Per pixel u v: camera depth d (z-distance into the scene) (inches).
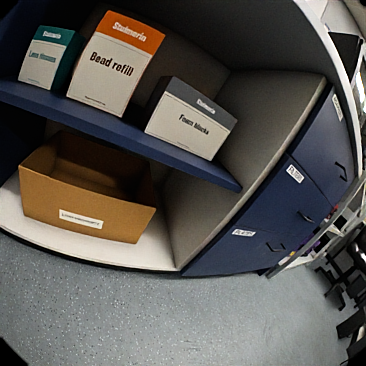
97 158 20.38
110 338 9.66
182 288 20.20
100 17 12.56
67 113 6.82
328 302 30.83
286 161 11.18
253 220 14.47
